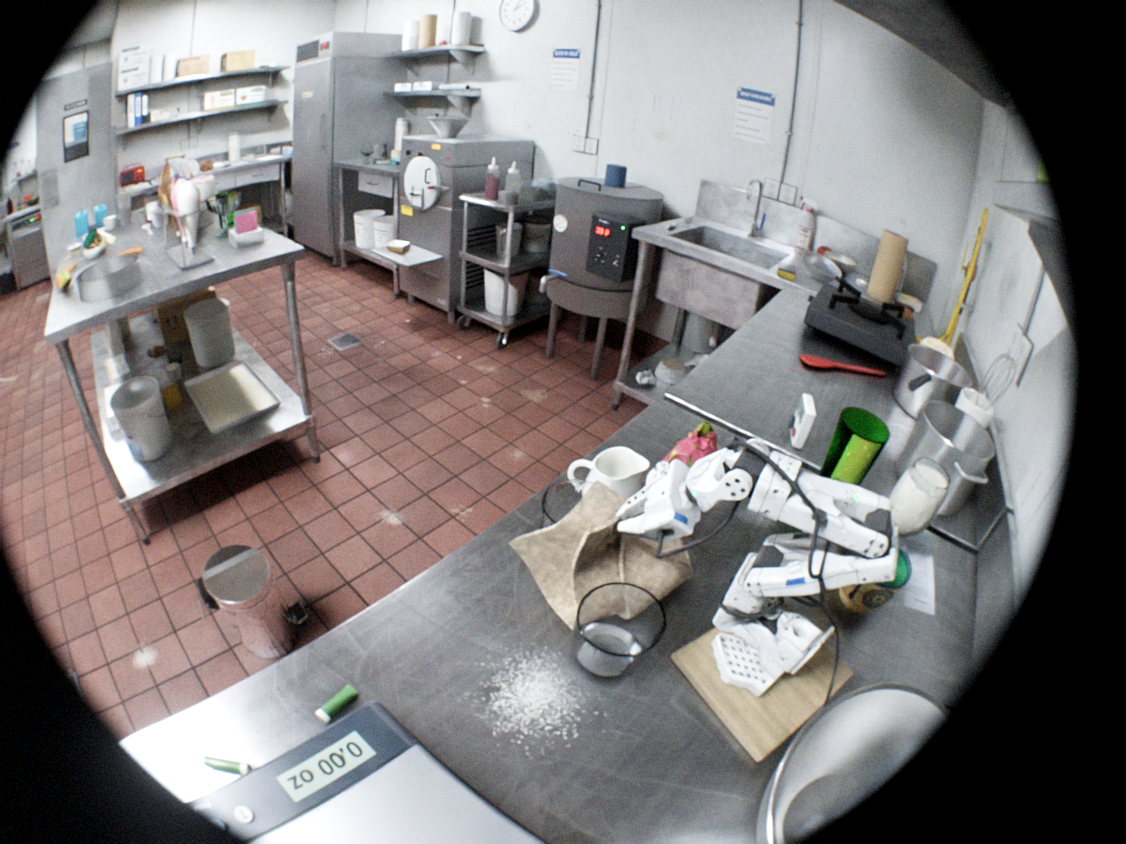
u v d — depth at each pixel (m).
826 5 1.568
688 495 0.421
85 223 1.756
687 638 0.462
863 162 1.791
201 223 1.752
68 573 1.106
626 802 0.295
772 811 0.207
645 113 2.485
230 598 0.984
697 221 2.345
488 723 0.369
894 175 1.701
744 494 0.364
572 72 2.678
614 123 2.636
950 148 1.437
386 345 2.850
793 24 1.734
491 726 0.367
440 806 0.238
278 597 1.117
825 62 1.717
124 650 0.961
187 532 1.471
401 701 0.379
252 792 0.218
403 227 3.104
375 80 3.416
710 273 1.903
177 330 2.183
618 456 0.635
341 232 3.710
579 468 0.709
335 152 3.458
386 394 2.418
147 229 1.720
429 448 2.097
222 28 3.248
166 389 1.673
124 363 1.859
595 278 2.392
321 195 3.634
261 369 2.064
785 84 1.908
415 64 3.469
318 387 2.411
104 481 1.559
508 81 3.008
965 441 0.659
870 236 1.868
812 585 0.335
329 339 2.860
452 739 0.350
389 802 0.234
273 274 3.755
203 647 1.091
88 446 1.710
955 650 0.368
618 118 2.606
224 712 0.318
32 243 3.217
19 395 1.880
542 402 2.474
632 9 2.261
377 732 0.298
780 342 1.157
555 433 2.263
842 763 0.280
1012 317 0.747
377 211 3.741
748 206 2.263
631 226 2.114
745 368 1.017
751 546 0.581
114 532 1.354
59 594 1.009
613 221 2.144
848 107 1.736
